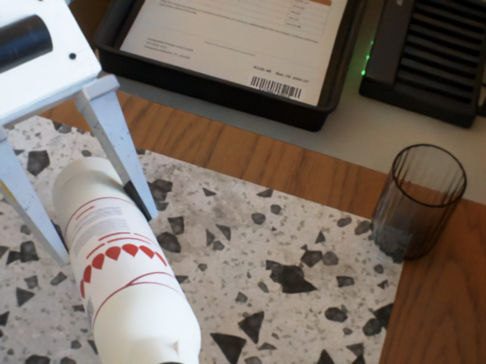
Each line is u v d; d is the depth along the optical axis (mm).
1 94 693
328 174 959
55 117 962
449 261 917
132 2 1132
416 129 1082
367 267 901
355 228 924
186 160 950
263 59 1107
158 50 1097
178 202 918
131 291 577
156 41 1105
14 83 698
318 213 929
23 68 704
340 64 1095
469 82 1084
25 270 860
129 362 552
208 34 1119
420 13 1148
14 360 810
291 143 1051
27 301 843
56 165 927
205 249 893
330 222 924
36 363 811
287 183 948
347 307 875
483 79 1137
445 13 1142
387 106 1096
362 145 1061
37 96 702
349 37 1107
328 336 856
